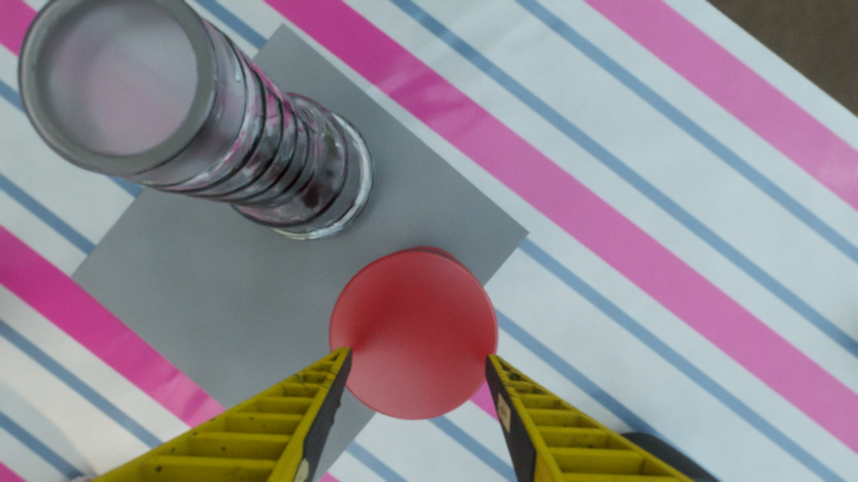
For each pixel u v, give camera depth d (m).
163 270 0.387
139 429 0.392
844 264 0.389
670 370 0.391
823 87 1.234
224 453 0.107
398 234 0.386
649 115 0.388
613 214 0.389
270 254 0.387
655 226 0.389
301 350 0.388
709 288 0.390
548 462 0.105
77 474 0.393
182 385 0.392
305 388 0.141
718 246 0.389
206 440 0.107
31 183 0.389
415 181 0.386
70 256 0.390
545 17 0.387
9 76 0.388
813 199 0.389
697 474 0.301
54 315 0.391
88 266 0.387
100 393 0.392
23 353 0.391
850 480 0.392
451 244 0.386
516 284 0.390
